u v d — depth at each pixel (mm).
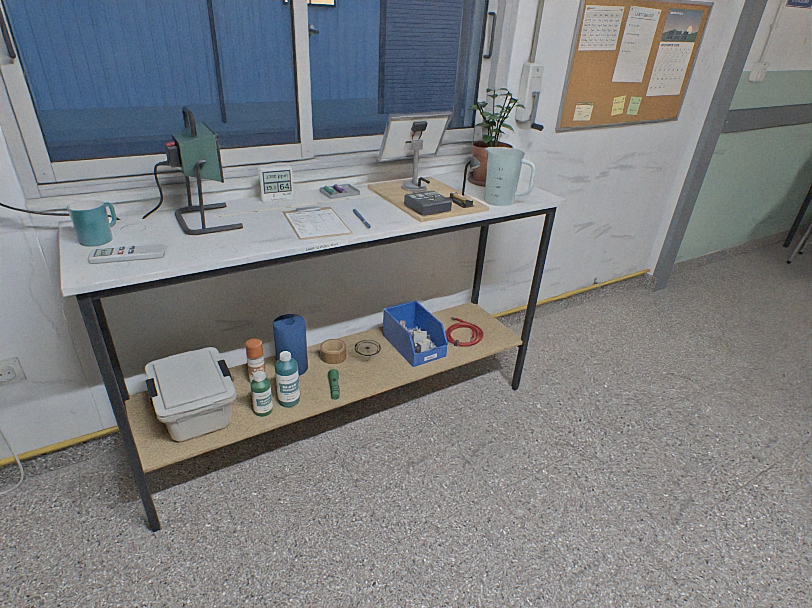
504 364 2363
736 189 3205
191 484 1699
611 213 2659
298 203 1595
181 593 1391
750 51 2622
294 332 1712
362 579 1451
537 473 1816
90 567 1440
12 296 1425
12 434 1604
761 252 3686
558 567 1513
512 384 2200
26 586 1386
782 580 1516
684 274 3301
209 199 1577
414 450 1879
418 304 2047
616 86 2233
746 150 3050
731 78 2477
